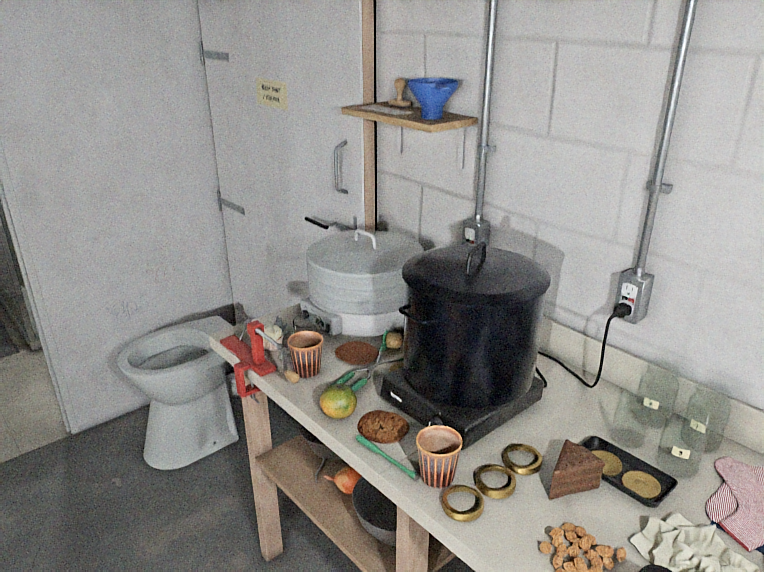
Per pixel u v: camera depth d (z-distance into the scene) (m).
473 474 1.147
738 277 1.148
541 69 1.340
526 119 1.407
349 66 1.730
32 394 2.844
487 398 1.191
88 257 2.388
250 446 1.809
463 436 1.174
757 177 1.074
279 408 2.764
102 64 2.194
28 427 2.624
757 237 1.103
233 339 1.574
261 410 1.769
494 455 1.195
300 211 2.157
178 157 2.499
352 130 1.803
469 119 1.494
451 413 1.210
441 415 1.211
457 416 1.201
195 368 2.245
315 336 1.456
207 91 2.488
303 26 1.838
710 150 1.121
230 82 2.272
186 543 2.074
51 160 2.186
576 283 1.433
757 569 0.926
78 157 2.243
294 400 1.356
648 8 1.132
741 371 1.195
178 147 2.485
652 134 1.195
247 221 2.492
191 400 2.328
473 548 0.992
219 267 2.800
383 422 1.275
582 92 1.282
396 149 1.766
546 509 1.068
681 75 1.099
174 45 2.340
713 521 1.042
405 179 1.784
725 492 1.094
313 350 1.398
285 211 2.236
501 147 1.485
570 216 1.393
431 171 1.692
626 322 1.361
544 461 1.180
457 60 1.510
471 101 1.514
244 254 2.603
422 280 1.169
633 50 1.175
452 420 1.193
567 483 1.081
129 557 2.019
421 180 1.733
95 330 2.504
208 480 2.348
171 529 2.128
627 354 1.369
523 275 1.184
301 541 2.085
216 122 2.450
